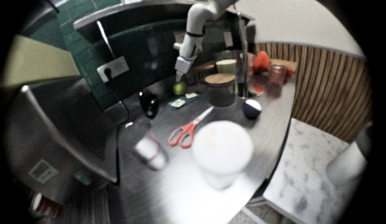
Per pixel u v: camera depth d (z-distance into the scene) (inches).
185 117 13.92
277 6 13.38
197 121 12.06
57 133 3.11
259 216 15.92
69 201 3.50
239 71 24.88
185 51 13.08
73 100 6.02
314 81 16.27
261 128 8.57
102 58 13.13
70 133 4.35
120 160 9.92
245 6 21.73
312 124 20.93
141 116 17.89
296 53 17.95
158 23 16.14
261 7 17.77
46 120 2.44
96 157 6.17
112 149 9.85
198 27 9.80
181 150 9.50
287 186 5.52
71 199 3.70
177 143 10.40
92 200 4.22
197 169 7.41
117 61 14.72
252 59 25.23
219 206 4.54
